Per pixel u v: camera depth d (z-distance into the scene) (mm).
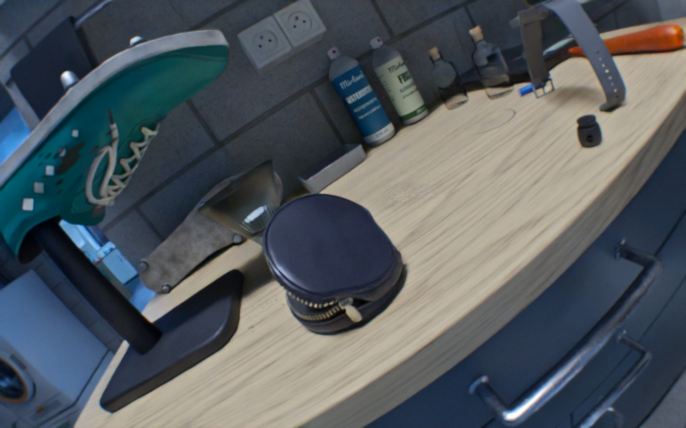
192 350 203
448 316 130
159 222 500
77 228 6058
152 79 180
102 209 223
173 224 507
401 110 488
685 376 442
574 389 224
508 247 145
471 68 557
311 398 129
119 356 305
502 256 142
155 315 367
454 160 276
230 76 476
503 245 148
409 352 125
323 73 513
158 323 292
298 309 169
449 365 133
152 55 173
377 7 506
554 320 181
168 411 170
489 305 130
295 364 156
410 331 135
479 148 267
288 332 186
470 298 132
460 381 168
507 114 300
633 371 190
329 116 533
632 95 184
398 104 484
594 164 154
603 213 140
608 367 238
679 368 392
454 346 130
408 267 179
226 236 436
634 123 158
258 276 294
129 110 181
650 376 314
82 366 1518
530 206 160
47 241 200
